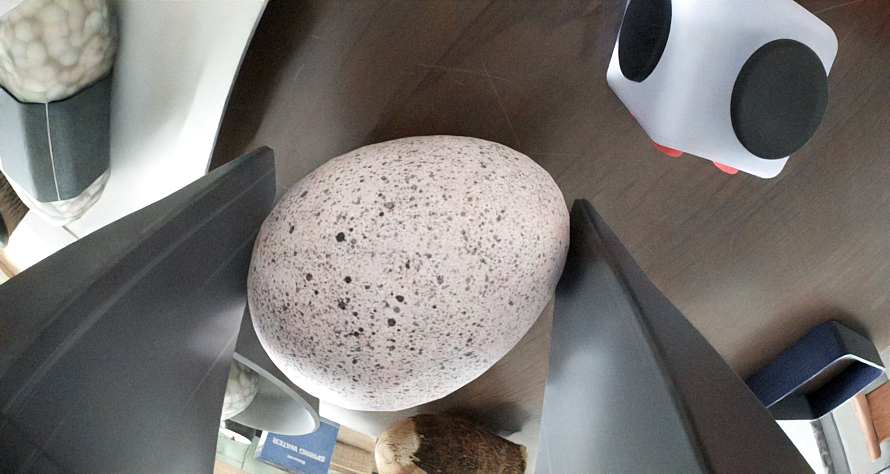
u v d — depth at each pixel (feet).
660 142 0.177
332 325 0.184
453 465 0.545
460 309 0.184
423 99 0.284
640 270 0.174
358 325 0.183
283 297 0.194
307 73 0.275
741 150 0.166
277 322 0.199
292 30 0.250
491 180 0.193
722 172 0.288
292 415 0.541
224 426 5.342
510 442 0.705
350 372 0.194
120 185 0.333
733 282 0.378
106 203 0.349
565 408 0.196
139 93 0.258
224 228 0.200
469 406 0.644
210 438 0.200
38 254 5.424
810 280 0.361
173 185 0.311
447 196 0.186
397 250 0.179
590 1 0.218
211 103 0.243
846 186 0.264
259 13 0.191
